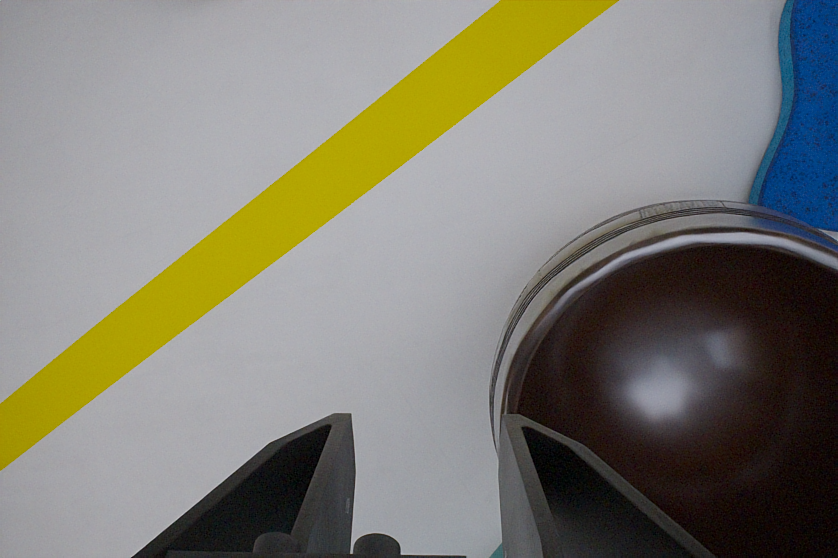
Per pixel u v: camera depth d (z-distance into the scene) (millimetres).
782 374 260
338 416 112
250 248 374
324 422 110
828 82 272
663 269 270
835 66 270
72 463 421
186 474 400
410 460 364
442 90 338
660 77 312
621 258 174
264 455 99
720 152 310
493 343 346
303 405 376
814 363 246
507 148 333
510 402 185
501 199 337
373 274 358
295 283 370
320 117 356
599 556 101
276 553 52
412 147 345
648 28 311
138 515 412
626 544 94
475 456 355
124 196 390
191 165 378
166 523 408
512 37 327
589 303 277
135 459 408
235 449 390
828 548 200
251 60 362
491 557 353
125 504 414
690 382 280
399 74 343
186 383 394
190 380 393
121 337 401
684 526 247
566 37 321
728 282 264
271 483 101
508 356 192
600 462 97
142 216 389
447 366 353
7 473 435
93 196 396
